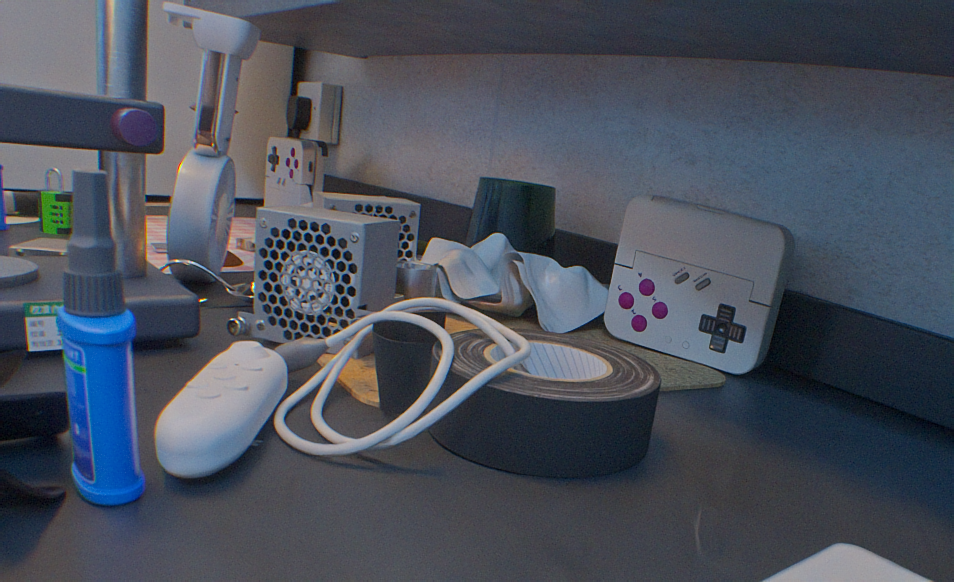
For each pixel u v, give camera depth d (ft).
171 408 0.862
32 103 1.130
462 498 0.960
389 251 1.433
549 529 0.923
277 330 1.414
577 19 1.675
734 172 2.021
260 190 3.639
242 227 2.830
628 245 1.807
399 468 1.011
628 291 1.835
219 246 1.852
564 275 1.858
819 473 1.267
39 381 1.062
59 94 1.154
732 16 1.390
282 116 3.584
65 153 2.940
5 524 0.699
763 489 1.160
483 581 0.787
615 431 1.086
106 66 1.212
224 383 0.974
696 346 1.801
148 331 1.254
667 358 1.815
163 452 0.820
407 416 0.992
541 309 1.821
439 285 1.992
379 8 1.838
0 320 1.074
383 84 3.148
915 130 1.672
